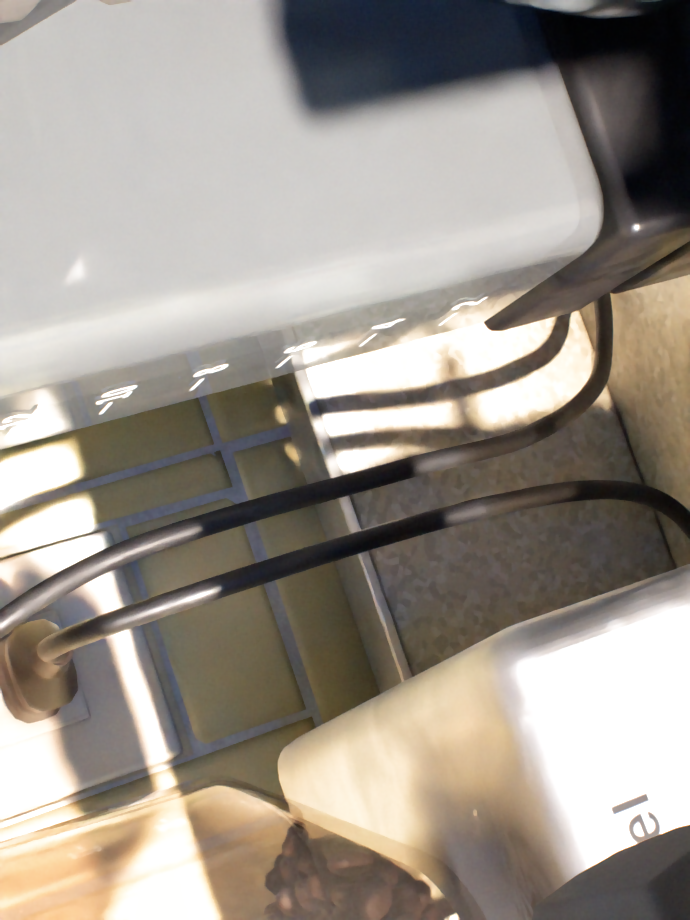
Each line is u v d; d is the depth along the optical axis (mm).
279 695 527
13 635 473
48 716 493
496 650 301
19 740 494
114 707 507
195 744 516
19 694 475
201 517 430
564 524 553
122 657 511
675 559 563
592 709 298
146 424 534
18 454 518
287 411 546
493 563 541
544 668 298
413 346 550
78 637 425
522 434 491
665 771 299
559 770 294
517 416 557
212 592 427
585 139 412
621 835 293
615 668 302
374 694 537
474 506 460
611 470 563
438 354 553
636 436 565
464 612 534
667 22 423
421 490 539
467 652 315
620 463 565
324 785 390
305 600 537
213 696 520
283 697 527
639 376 554
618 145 410
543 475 555
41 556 511
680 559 560
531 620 307
